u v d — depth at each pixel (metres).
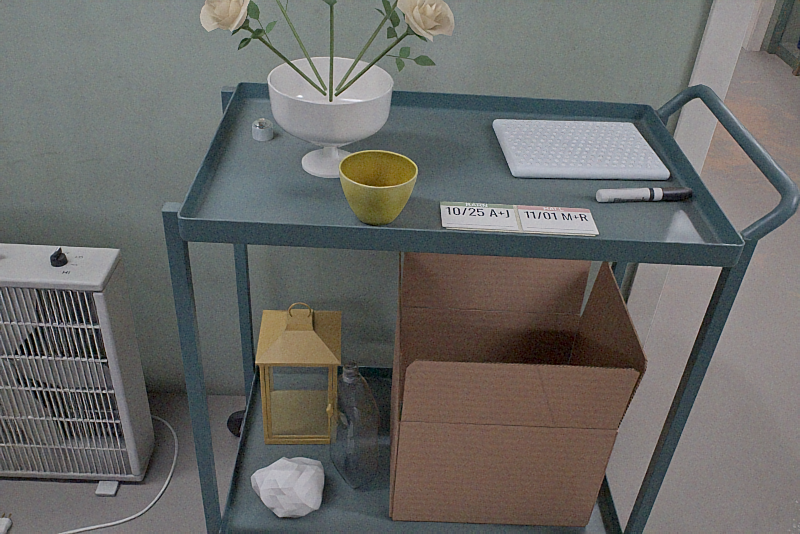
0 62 1.342
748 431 1.822
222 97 1.238
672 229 1.015
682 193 1.069
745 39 4.241
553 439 1.231
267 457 1.454
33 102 1.386
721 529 1.585
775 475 1.714
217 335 1.708
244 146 1.139
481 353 1.517
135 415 1.509
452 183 1.083
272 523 1.334
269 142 1.155
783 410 1.888
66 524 1.501
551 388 1.149
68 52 1.332
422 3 0.877
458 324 1.473
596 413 1.190
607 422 1.206
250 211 0.988
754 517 1.615
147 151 1.443
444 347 1.507
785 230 2.619
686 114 1.391
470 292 1.432
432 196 1.049
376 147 1.163
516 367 1.117
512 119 1.281
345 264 1.596
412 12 0.879
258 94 1.275
